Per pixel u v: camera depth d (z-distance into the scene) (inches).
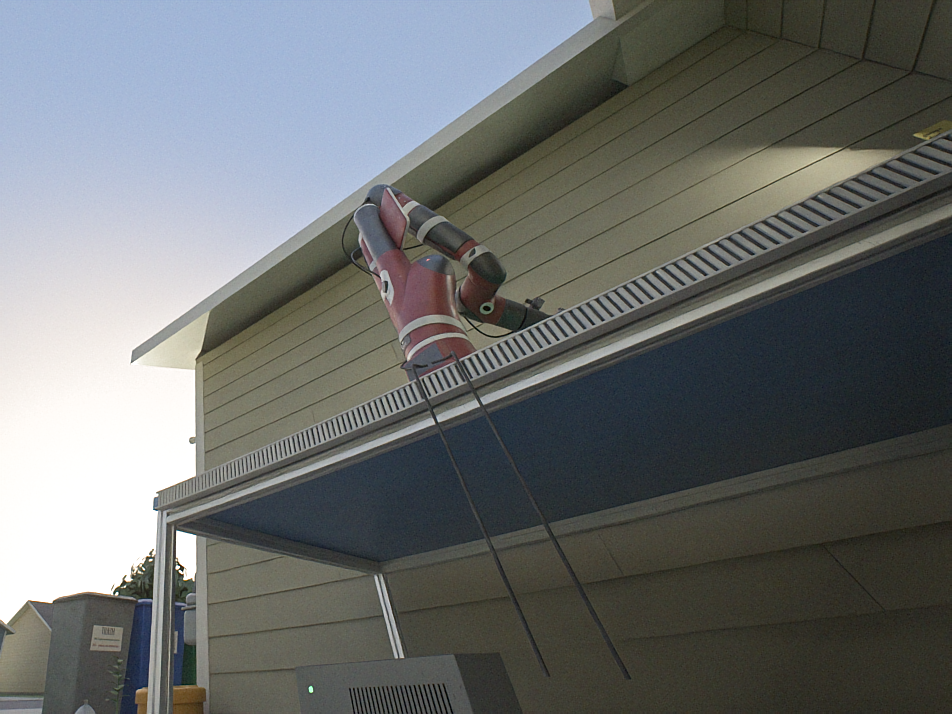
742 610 42.07
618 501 48.39
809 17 59.42
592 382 27.61
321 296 115.44
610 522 49.64
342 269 114.71
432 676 29.32
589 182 77.39
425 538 56.60
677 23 72.61
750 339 24.62
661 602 46.43
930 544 36.35
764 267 19.38
